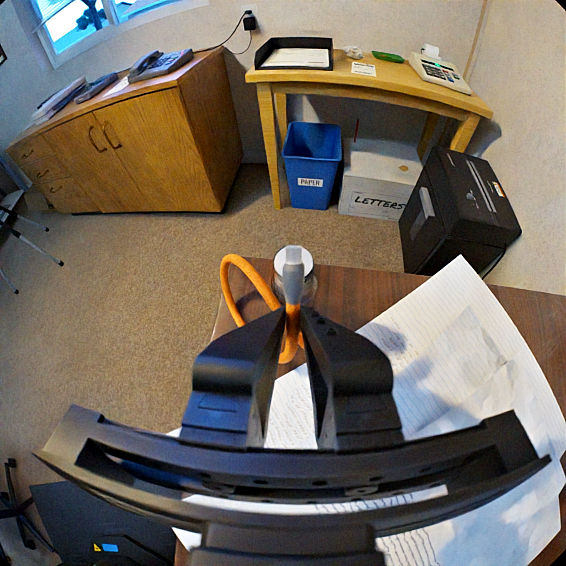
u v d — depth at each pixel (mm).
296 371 217
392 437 54
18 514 405
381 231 1148
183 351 948
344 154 1041
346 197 1095
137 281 1112
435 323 226
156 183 1021
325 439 74
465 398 187
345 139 1100
